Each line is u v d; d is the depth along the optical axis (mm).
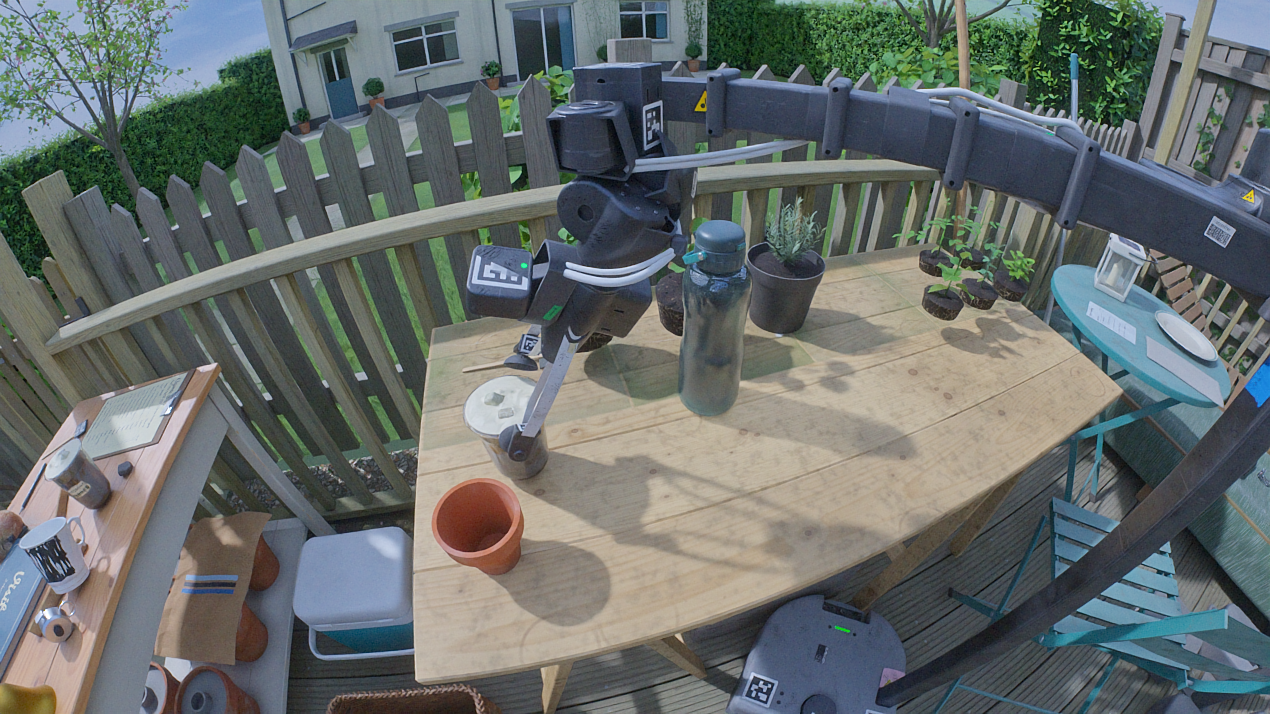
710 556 444
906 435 549
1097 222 189
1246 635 159
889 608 965
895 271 895
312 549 851
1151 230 167
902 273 886
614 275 313
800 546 443
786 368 668
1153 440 931
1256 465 675
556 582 427
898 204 1404
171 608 640
